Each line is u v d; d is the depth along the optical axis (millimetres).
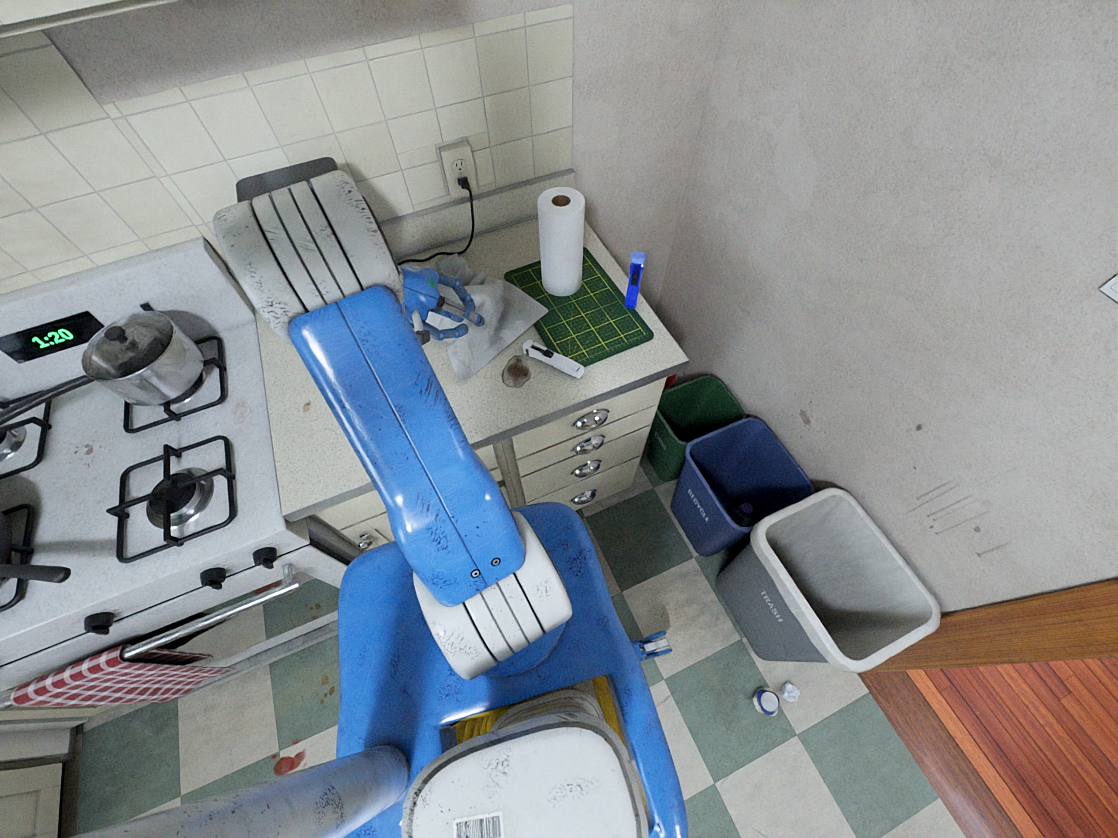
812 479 1393
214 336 1094
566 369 998
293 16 784
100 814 1357
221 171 920
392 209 1129
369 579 540
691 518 1610
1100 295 650
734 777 1375
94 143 805
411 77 925
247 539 858
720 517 1367
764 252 1241
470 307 824
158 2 514
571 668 488
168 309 1038
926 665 1198
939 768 1365
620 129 1207
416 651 500
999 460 865
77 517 887
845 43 850
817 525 1373
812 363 1225
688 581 1666
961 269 809
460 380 1016
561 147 1177
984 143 712
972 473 923
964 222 778
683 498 1607
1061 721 1417
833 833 1301
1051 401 753
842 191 967
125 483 909
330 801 298
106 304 980
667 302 1823
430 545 340
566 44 989
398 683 484
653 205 1465
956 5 680
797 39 934
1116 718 1415
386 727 465
